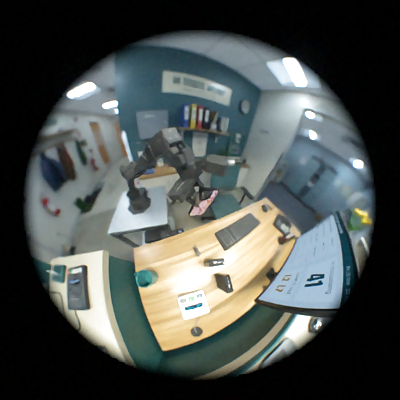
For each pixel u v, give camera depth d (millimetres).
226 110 981
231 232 540
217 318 216
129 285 245
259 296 188
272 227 615
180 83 516
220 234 531
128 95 405
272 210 770
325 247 116
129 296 202
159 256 410
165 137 126
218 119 1007
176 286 318
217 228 577
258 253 461
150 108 650
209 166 146
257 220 628
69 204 757
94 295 88
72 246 600
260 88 651
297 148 2101
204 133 1198
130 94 407
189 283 335
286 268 227
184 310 226
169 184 1190
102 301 88
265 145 1274
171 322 188
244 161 1675
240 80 563
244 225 594
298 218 1715
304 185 2101
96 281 122
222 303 271
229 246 474
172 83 489
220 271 387
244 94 776
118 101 397
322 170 1316
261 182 1638
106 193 1638
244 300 273
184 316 206
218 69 412
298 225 1531
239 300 276
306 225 1544
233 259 436
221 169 143
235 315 221
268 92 631
